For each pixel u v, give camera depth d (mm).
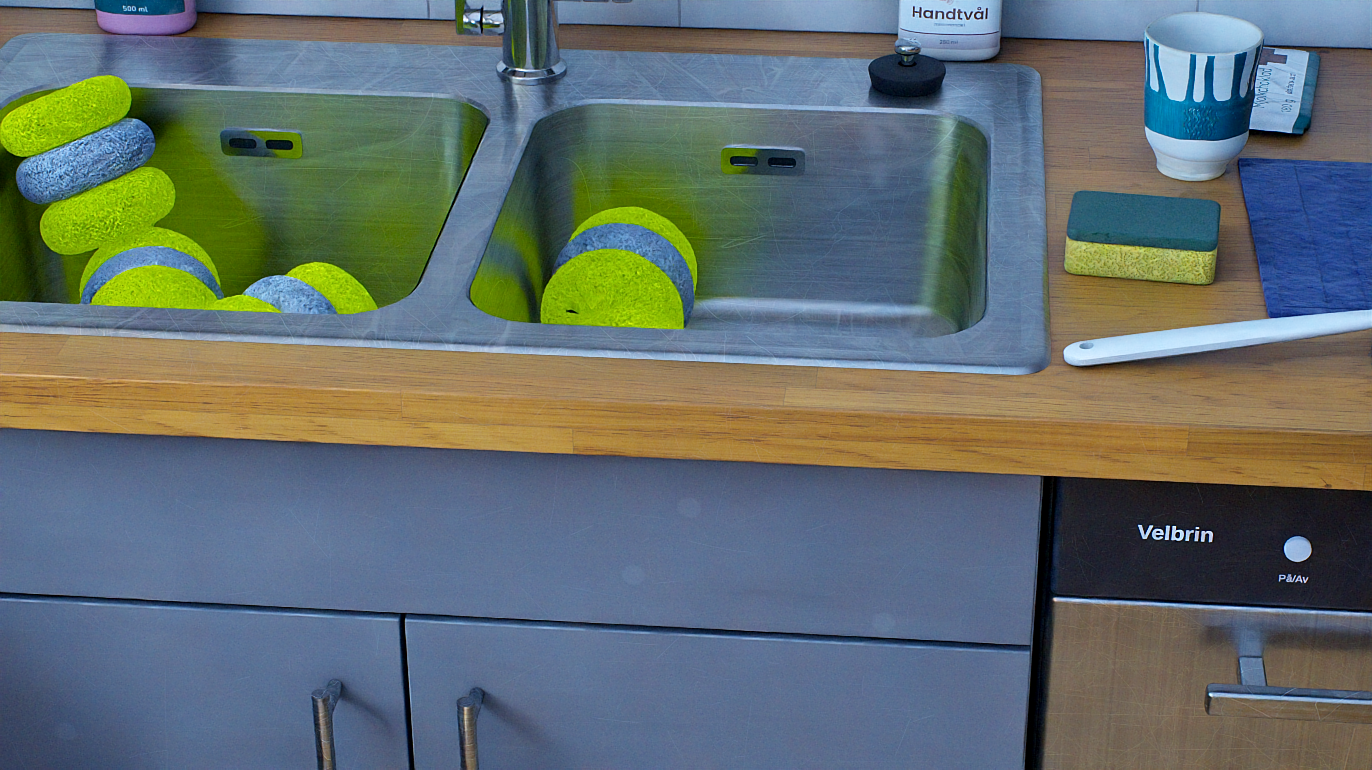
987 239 1760
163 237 1964
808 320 2010
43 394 1606
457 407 1581
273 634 1719
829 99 1968
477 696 1713
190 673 1740
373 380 1592
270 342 1634
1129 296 1685
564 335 1636
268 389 1588
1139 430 1542
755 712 1709
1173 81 1800
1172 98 1806
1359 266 1711
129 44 2074
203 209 2039
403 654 1723
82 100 1922
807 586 1660
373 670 1724
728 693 1704
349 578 1692
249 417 1599
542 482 1644
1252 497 1602
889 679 1687
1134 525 1620
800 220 1992
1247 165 1852
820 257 2003
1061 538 1629
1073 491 1613
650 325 1779
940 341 1626
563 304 1881
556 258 1993
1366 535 1607
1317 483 1547
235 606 1718
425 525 1668
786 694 1700
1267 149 1889
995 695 1685
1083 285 1699
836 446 1567
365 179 2015
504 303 1808
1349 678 1659
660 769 1738
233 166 2021
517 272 1857
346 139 2003
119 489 1678
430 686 1725
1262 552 1619
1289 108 1921
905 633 1669
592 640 1696
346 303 1896
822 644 1680
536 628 1696
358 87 1993
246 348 1629
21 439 1668
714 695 1706
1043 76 2013
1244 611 1644
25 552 1708
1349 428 1534
